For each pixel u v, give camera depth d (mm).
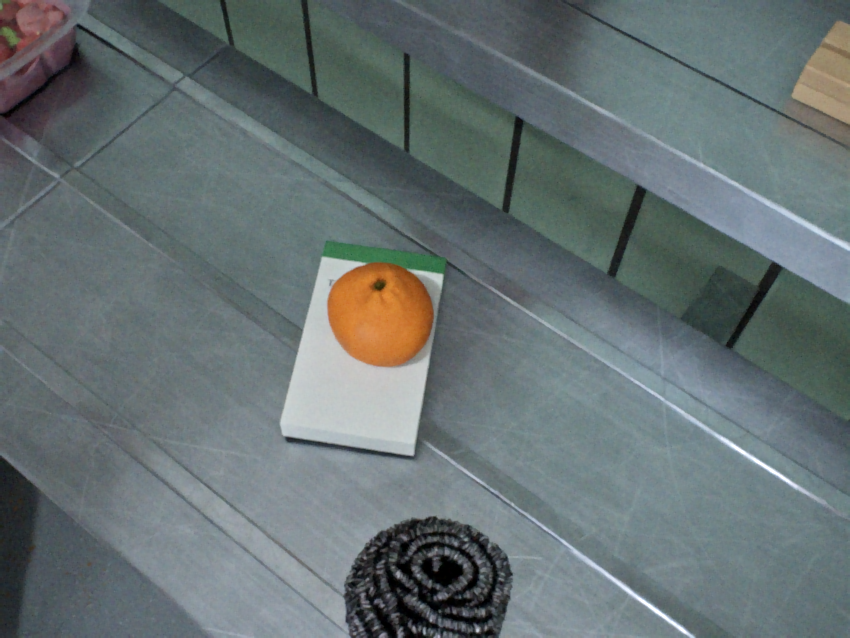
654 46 533
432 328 542
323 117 646
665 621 477
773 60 528
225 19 803
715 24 542
